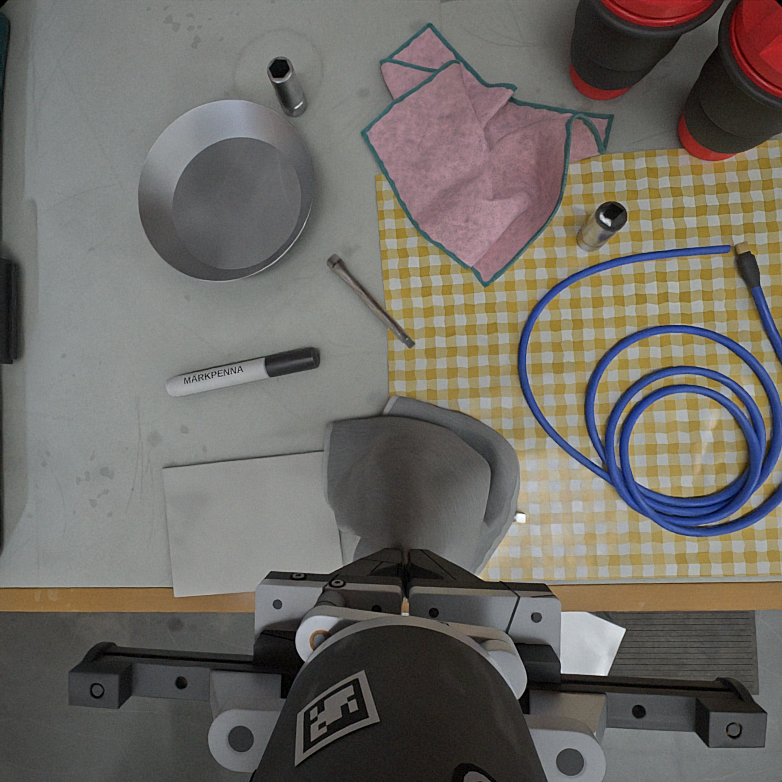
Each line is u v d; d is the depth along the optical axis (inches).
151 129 14.18
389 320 12.78
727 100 10.20
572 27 12.97
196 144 13.23
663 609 12.15
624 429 12.17
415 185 12.88
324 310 13.39
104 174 14.28
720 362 12.20
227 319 13.68
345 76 13.60
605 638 27.91
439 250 13.08
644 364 12.40
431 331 13.02
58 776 50.89
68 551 13.92
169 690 4.22
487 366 12.82
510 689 3.36
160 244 12.78
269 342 13.52
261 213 13.12
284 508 13.13
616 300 12.54
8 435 14.28
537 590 4.61
